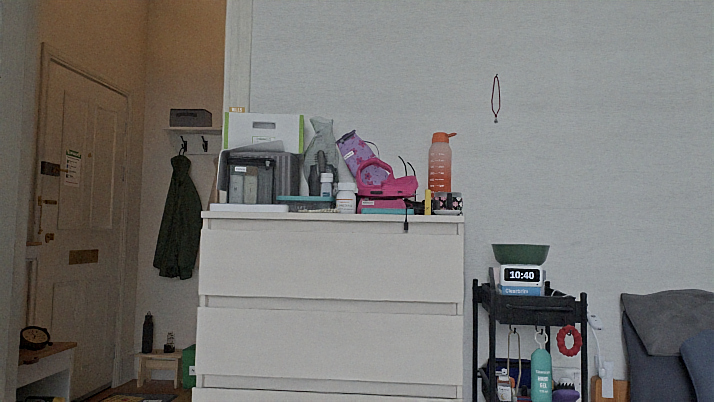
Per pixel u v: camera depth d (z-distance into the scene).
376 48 1.948
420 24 1.940
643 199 1.840
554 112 1.882
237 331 1.498
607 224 1.844
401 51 1.940
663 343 1.617
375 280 1.475
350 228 1.526
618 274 1.832
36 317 3.069
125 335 4.026
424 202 1.578
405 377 1.453
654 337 1.628
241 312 1.501
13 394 2.092
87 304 3.536
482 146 1.895
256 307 1.534
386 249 1.478
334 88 1.952
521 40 1.907
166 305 4.146
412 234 1.474
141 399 3.586
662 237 1.827
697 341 1.589
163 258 4.003
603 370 1.723
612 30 1.883
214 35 4.246
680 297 1.688
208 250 1.519
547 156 1.875
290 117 1.767
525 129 1.887
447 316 1.453
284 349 1.484
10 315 2.048
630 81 1.867
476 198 1.886
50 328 3.189
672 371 1.650
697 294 1.696
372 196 1.636
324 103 1.952
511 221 1.871
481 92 1.907
